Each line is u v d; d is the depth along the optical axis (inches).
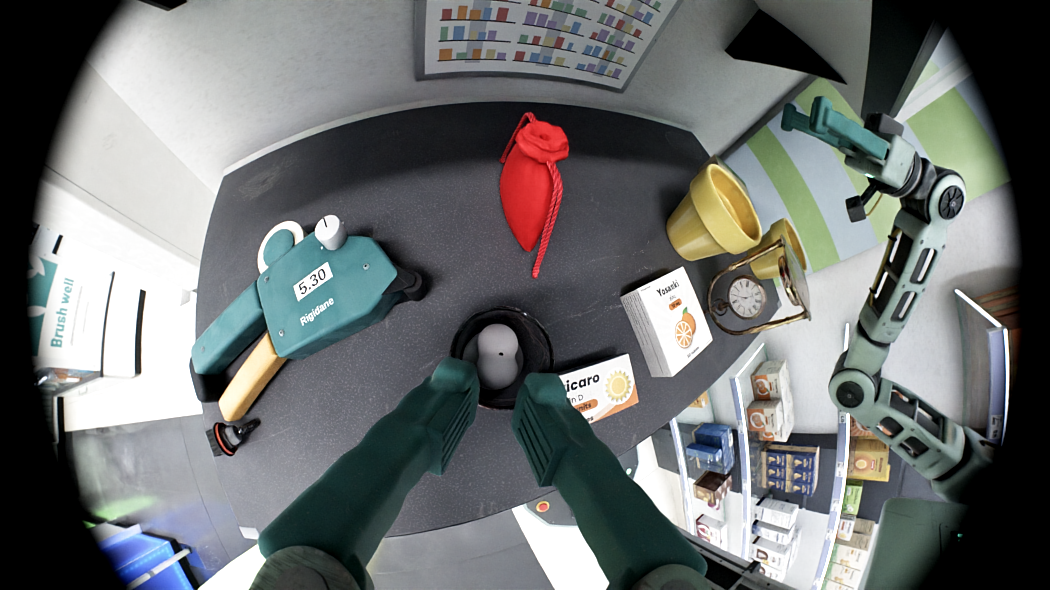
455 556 27.48
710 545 10.08
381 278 5.94
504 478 6.29
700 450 25.22
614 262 9.56
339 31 4.36
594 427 7.44
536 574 28.75
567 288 8.69
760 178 18.05
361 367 6.26
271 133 6.44
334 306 5.38
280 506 3.61
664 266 10.29
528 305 8.16
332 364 6.00
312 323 5.07
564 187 10.10
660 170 12.73
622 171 11.57
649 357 8.35
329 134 8.16
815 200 12.59
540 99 11.90
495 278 8.15
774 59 5.53
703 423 29.13
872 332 4.47
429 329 7.16
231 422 3.92
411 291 6.21
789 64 4.90
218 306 4.84
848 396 5.70
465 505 5.71
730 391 27.95
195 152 3.72
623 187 11.15
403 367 6.62
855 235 9.16
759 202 19.18
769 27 4.43
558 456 2.62
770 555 9.67
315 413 5.35
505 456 6.54
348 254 5.85
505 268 8.34
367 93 7.85
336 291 5.50
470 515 5.61
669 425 39.91
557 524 25.80
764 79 9.88
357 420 5.73
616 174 11.34
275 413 4.81
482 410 6.83
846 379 6.04
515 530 32.05
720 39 7.33
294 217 6.79
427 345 7.00
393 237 7.67
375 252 6.08
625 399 7.02
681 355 7.76
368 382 6.19
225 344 3.93
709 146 20.28
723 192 9.30
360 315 5.58
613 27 7.37
